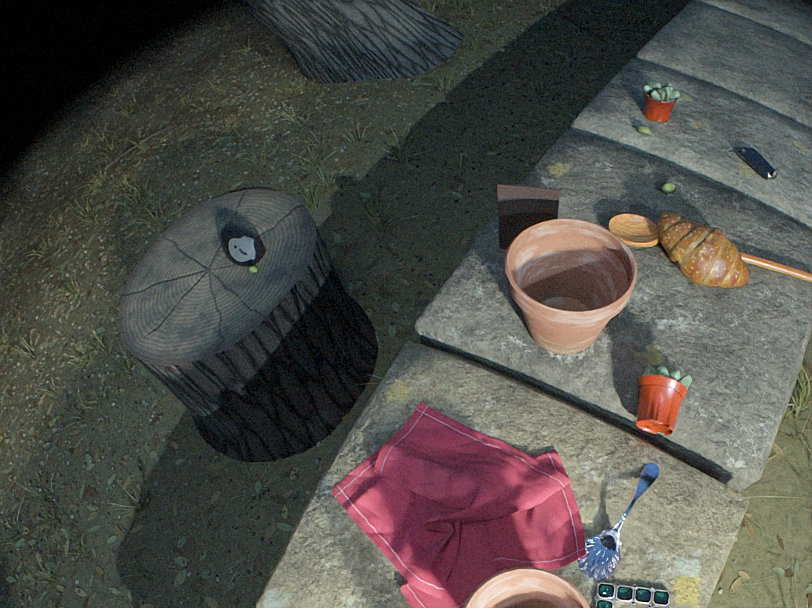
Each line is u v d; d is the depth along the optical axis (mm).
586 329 574
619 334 652
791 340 655
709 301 659
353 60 1458
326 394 1303
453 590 616
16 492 1383
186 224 984
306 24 1235
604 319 547
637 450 635
